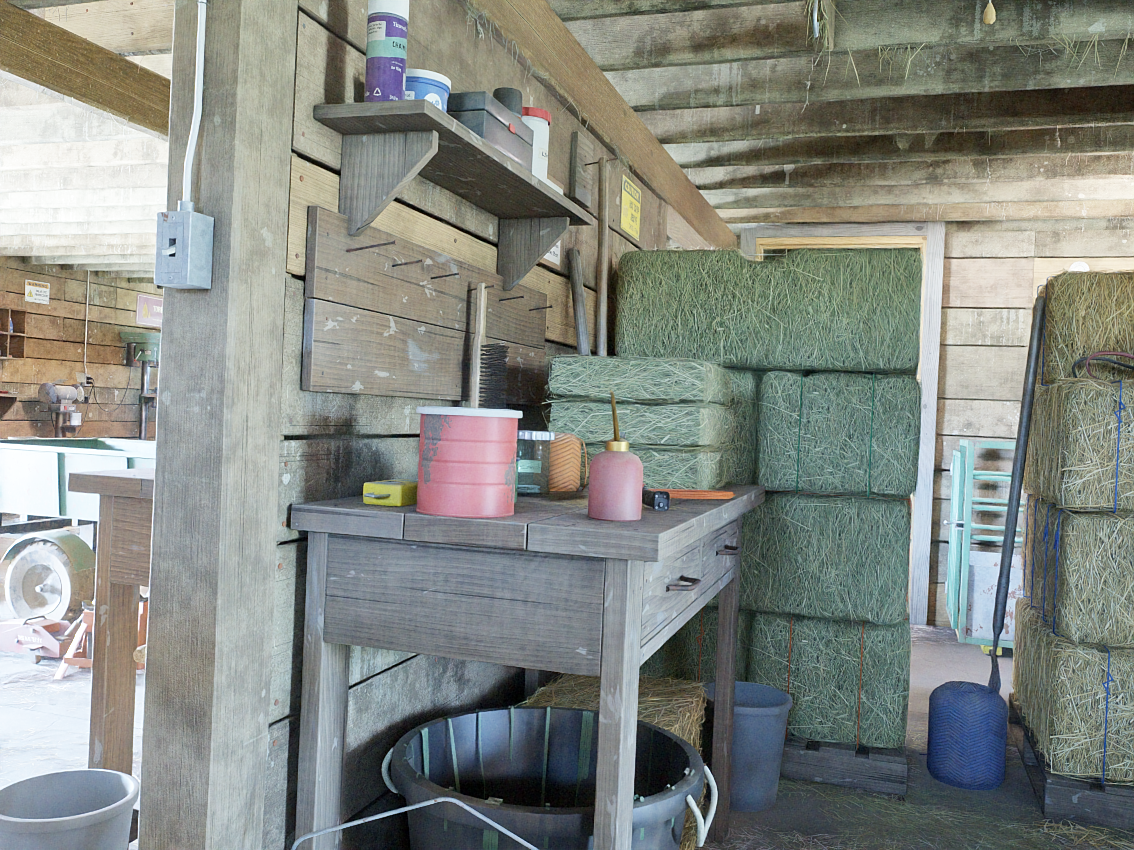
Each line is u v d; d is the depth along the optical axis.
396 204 1.870
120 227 6.558
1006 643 4.571
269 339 1.498
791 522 2.872
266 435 1.499
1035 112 3.394
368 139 1.659
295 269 1.566
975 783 2.873
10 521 7.766
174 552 1.439
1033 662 3.041
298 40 1.544
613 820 1.436
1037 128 3.424
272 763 1.568
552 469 2.062
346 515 1.539
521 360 2.472
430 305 1.977
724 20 2.919
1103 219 5.125
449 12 2.044
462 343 2.131
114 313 9.347
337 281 1.646
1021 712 3.281
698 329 2.962
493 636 1.496
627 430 2.148
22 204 5.788
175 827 1.434
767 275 2.900
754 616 2.953
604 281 2.858
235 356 1.422
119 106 3.080
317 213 1.584
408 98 1.659
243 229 1.427
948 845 2.491
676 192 4.049
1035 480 3.167
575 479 2.084
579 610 1.455
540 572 1.474
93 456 4.233
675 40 2.962
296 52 1.543
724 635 2.439
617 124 3.177
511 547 1.454
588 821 1.523
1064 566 2.681
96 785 1.973
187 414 1.433
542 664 1.472
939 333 5.254
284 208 1.519
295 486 1.594
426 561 1.531
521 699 2.639
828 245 5.496
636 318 3.021
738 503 2.095
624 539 1.403
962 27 2.717
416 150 1.631
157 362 9.917
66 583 4.118
